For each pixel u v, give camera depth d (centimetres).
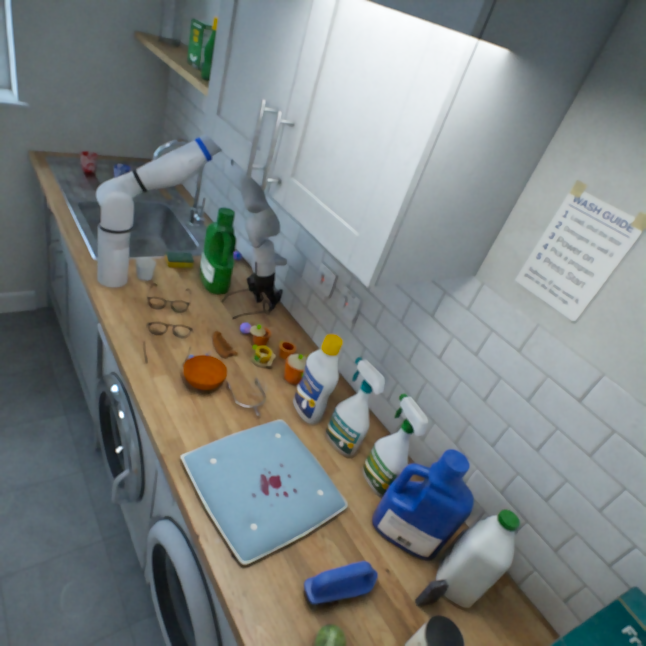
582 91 84.3
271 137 106.8
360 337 141.6
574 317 90.6
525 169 91.1
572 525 96.6
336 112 89.4
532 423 100.5
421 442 127.5
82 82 212.6
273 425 123.1
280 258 157.3
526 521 105.3
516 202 97.1
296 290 165.7
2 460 193.6
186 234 199.8
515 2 64.7
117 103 225.4
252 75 111.0
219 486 104.2
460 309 111.2
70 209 186.1
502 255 101.3
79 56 206.0
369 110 82.5
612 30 79.0
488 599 105.0
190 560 117.8
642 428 83.7
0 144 210.8
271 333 151.8
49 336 254.7
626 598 80.3
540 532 102.7
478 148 79.8
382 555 106.2
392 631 93.8
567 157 87.9
